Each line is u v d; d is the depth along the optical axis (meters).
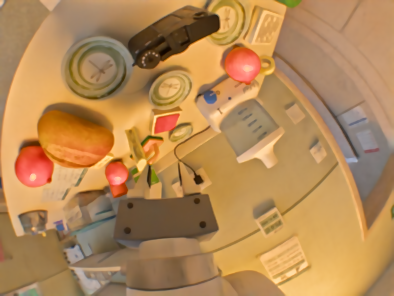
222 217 0.477
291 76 1.262
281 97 0.498
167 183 0.554
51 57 0.056
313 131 0.438
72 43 0.063
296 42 0.860
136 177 0.442
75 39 0.062
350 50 0.347
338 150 0.377
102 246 0.591
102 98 0.138
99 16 0.060
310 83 1.074
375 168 0.547
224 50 0.200
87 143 0.132
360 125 0.644
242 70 0.193
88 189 0.378
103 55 0.097
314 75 0.946
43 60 0.050
